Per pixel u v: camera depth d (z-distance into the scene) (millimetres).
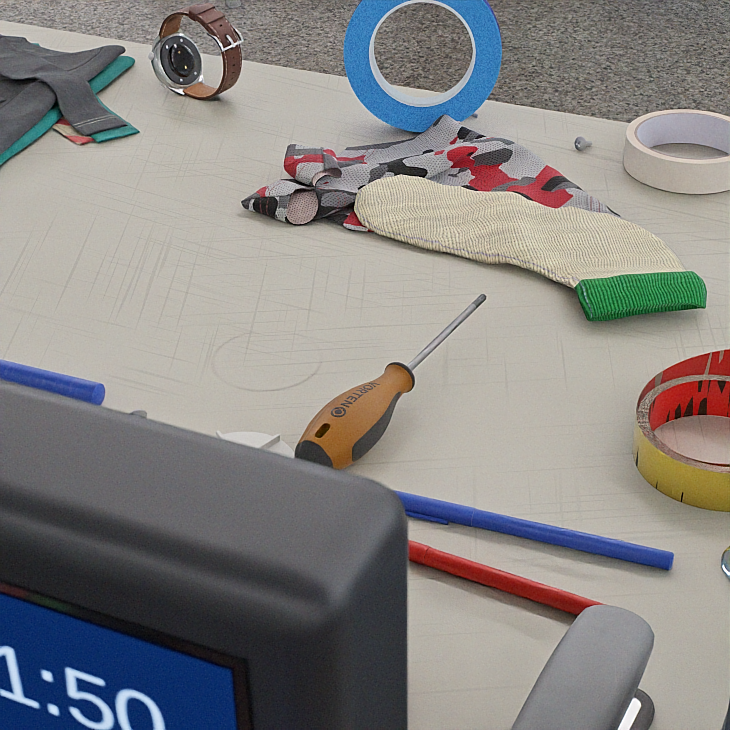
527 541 723
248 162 1087
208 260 964
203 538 193
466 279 938
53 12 3531
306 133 1128
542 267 932
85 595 199
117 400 831
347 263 958
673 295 883
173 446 210
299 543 192
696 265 947
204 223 1008
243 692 194
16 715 220
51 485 203
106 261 965
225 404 826
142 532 195
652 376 842
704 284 894
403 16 3470
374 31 1089
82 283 942
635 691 574
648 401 778
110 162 1091
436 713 630
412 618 679
